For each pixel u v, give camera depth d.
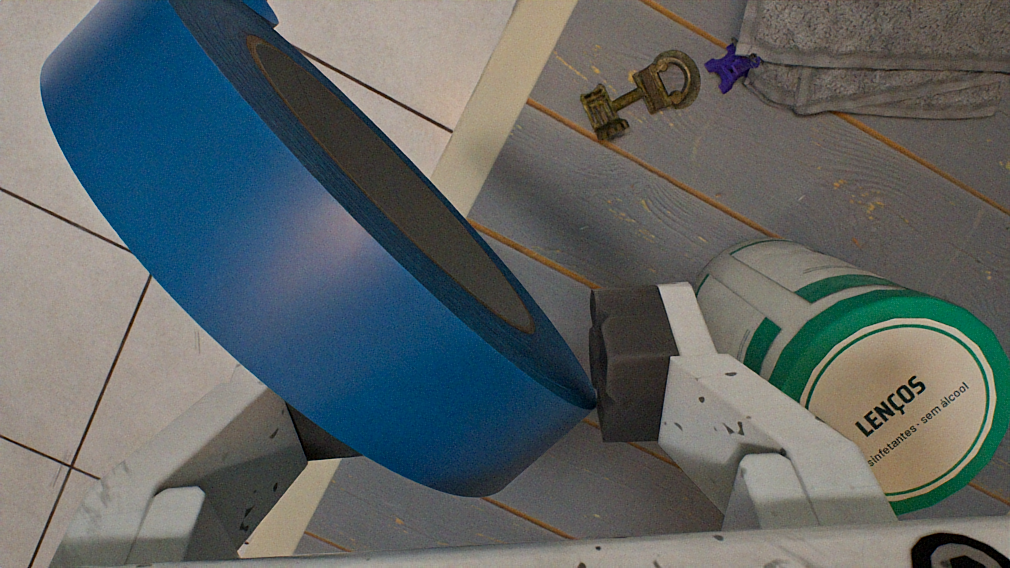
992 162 0.434
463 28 1.146
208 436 0.083
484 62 1.159
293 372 0.073
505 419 0.085
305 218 0.069
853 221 0.442
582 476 0.483
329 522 0.490
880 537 0.061
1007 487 0.490
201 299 0.070
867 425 0.301
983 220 0.443
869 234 0.444
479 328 0.079
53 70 0.082
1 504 1.349
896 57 0.386
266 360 0.072
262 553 0.497
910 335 0.291
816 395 0.297
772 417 0.081
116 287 1.246
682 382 0.090
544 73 0.418
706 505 0.490
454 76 1.164
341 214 0.069
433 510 0.489
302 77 0.125
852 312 0.289
